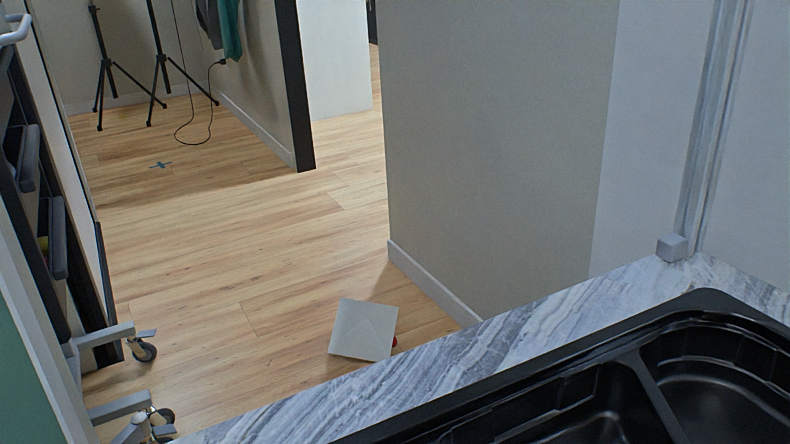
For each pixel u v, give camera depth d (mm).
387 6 1476
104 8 3564
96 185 2611
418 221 1641
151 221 2244
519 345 413
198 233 2130
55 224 819
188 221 2224
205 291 1783
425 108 1441
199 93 3992
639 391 322
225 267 1903
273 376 1426
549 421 334
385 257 1897
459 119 1317
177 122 3408
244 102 3181
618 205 957
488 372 391
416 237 1680
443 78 1331
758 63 693
